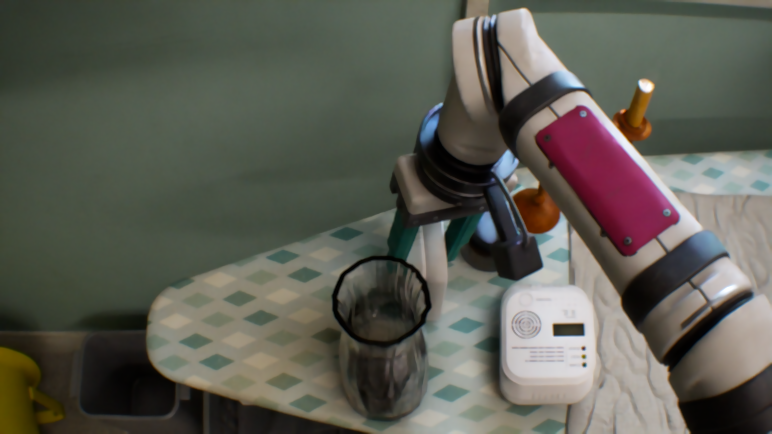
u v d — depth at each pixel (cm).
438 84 80.5
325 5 68.3
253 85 78.4
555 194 30.0
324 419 59.3
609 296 64.2
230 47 72.5
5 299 128.9
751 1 64.9
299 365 61.7
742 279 23.5
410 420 58.5
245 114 83.0
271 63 75.4
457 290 65.5
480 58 33.2
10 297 128.0
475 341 62.5
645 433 56.1
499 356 61.5
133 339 131.3
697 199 70.0
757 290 63.4
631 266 25.9
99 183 93.6
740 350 21.7
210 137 86.5
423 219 45.7
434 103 83.7
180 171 92.6
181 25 68.8
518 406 58.7
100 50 70.4
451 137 39.2
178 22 68.3
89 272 118.9
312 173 95.5
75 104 77.9
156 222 104.4
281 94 80.2
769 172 72.1
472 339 62.6
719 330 22.0
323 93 80.7
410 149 92.0
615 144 28.6
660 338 24.3
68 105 77.9
